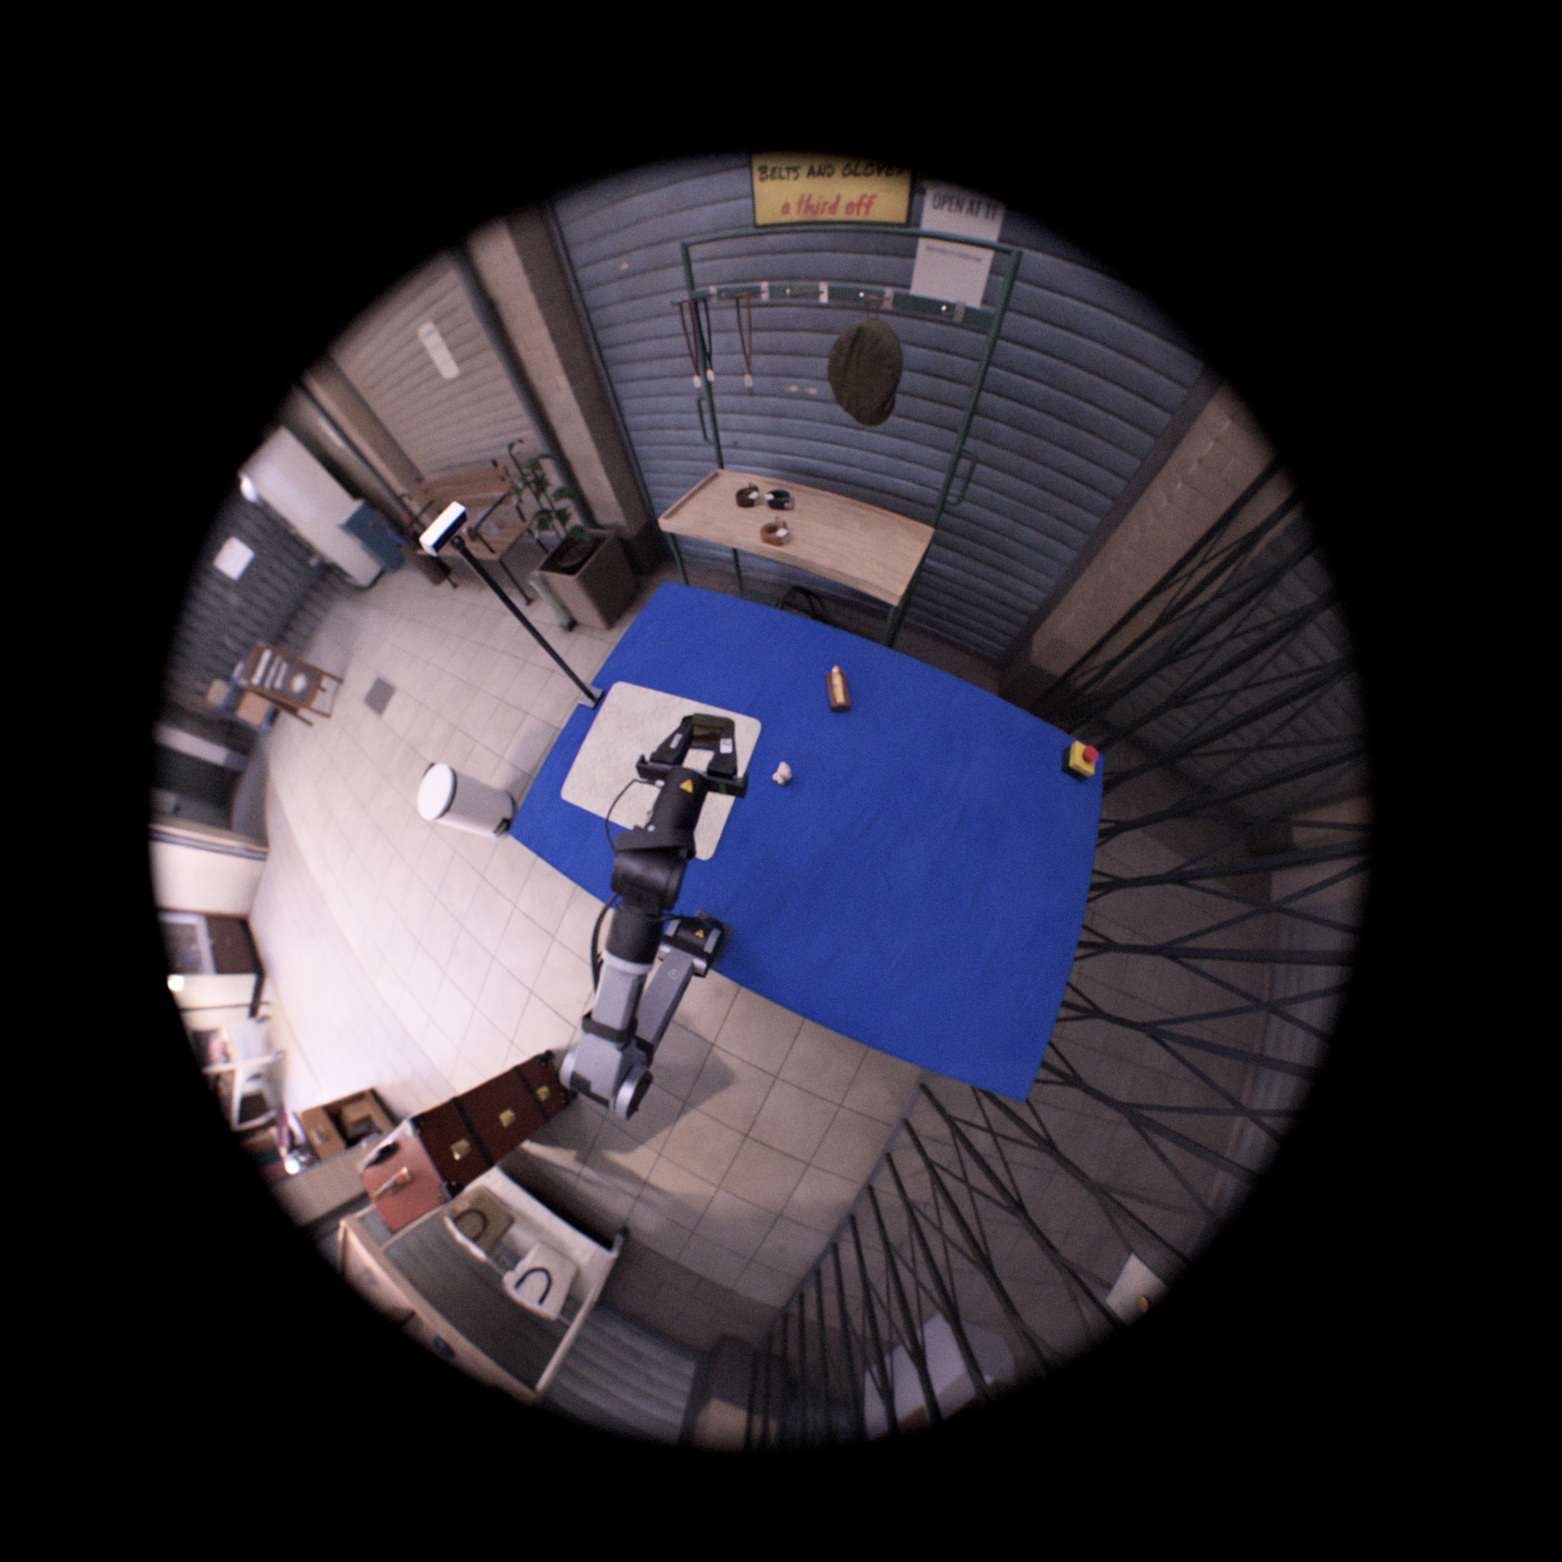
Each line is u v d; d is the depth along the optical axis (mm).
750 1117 1186
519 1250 881
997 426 732
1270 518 299
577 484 1443
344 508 2006
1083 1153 957
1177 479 470
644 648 934
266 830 1893
